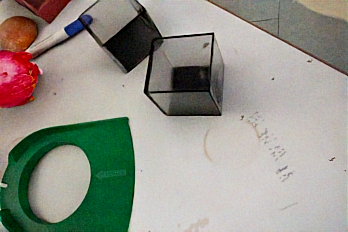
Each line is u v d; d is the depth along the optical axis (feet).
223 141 1.249
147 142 1.354
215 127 1.283
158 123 1.373
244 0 4.561
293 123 1.190
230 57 1.388
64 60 1.709
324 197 1.061
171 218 1.196
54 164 1.463
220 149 1.240
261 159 1.175
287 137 1.177
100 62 1.620
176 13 1.586
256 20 4.363
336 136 1.124
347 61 3.738
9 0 2.092
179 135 1.320
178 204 1.208
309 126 1.167
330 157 1.104
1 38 1.797
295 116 1.198
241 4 4.550
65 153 1.468
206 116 1.314
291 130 1.182
